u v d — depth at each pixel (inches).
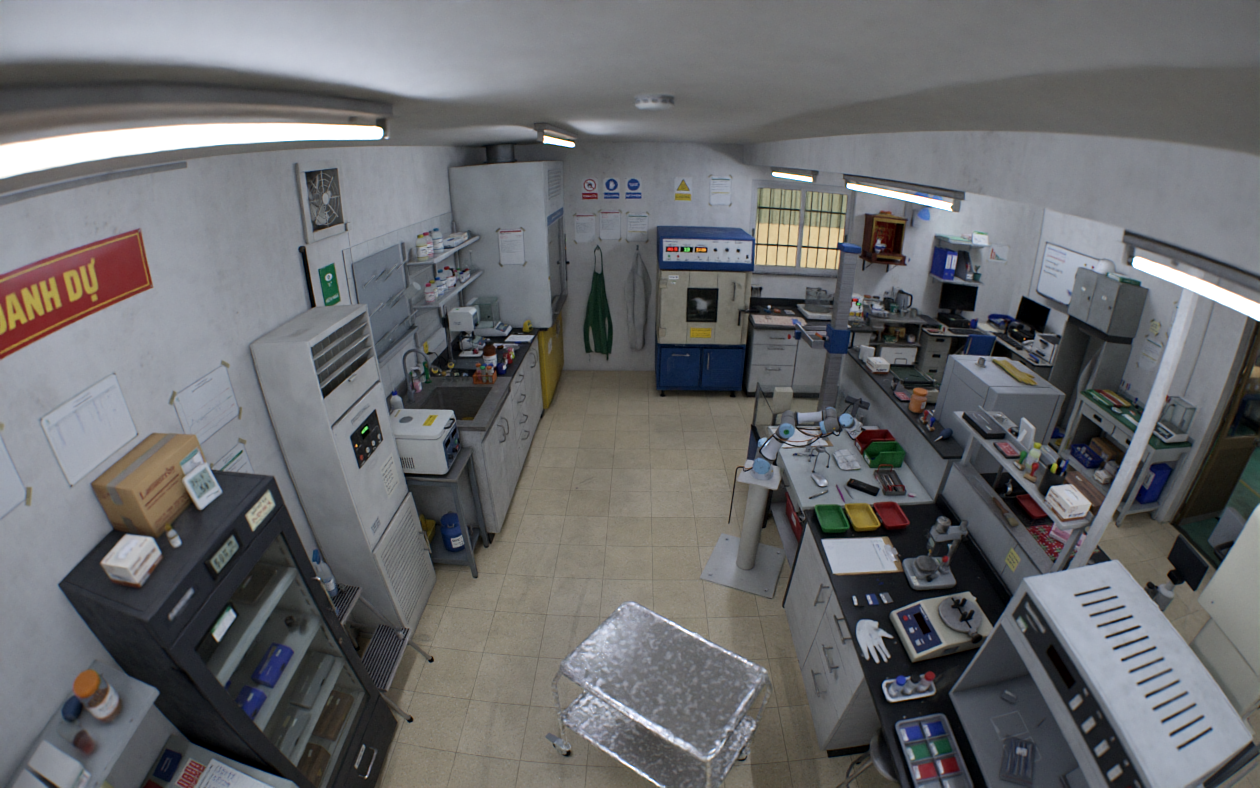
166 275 50.29
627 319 214.99
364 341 87.33
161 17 10.35
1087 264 149.83
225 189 59.31
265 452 73.03
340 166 89.09
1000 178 45.11
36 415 31.78
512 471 140.88
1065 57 15.09
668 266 176.86
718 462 162.05
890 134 69.96
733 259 174.81
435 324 148.23
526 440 159.27
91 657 34.65
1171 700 25.14
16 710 22.80
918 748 46.69
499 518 126.42
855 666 64.03
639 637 67.75
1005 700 49.30
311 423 73.26
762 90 43.11
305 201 79.20
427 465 102.59
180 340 53.87
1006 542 67.52
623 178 191.99
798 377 196.57
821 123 70.27
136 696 32.89
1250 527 27.42
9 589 26.03
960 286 195.02
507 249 161.90
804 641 87.46
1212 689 23.94
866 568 75.87
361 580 89.10
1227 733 19.50
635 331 215.57
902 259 188.48
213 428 60.76
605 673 62.24
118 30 9.74
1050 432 84.80
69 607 33.27
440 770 72.37
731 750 64.41
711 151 185.64
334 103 33.99
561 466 160.90
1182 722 22.82
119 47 11.05
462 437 113.76
